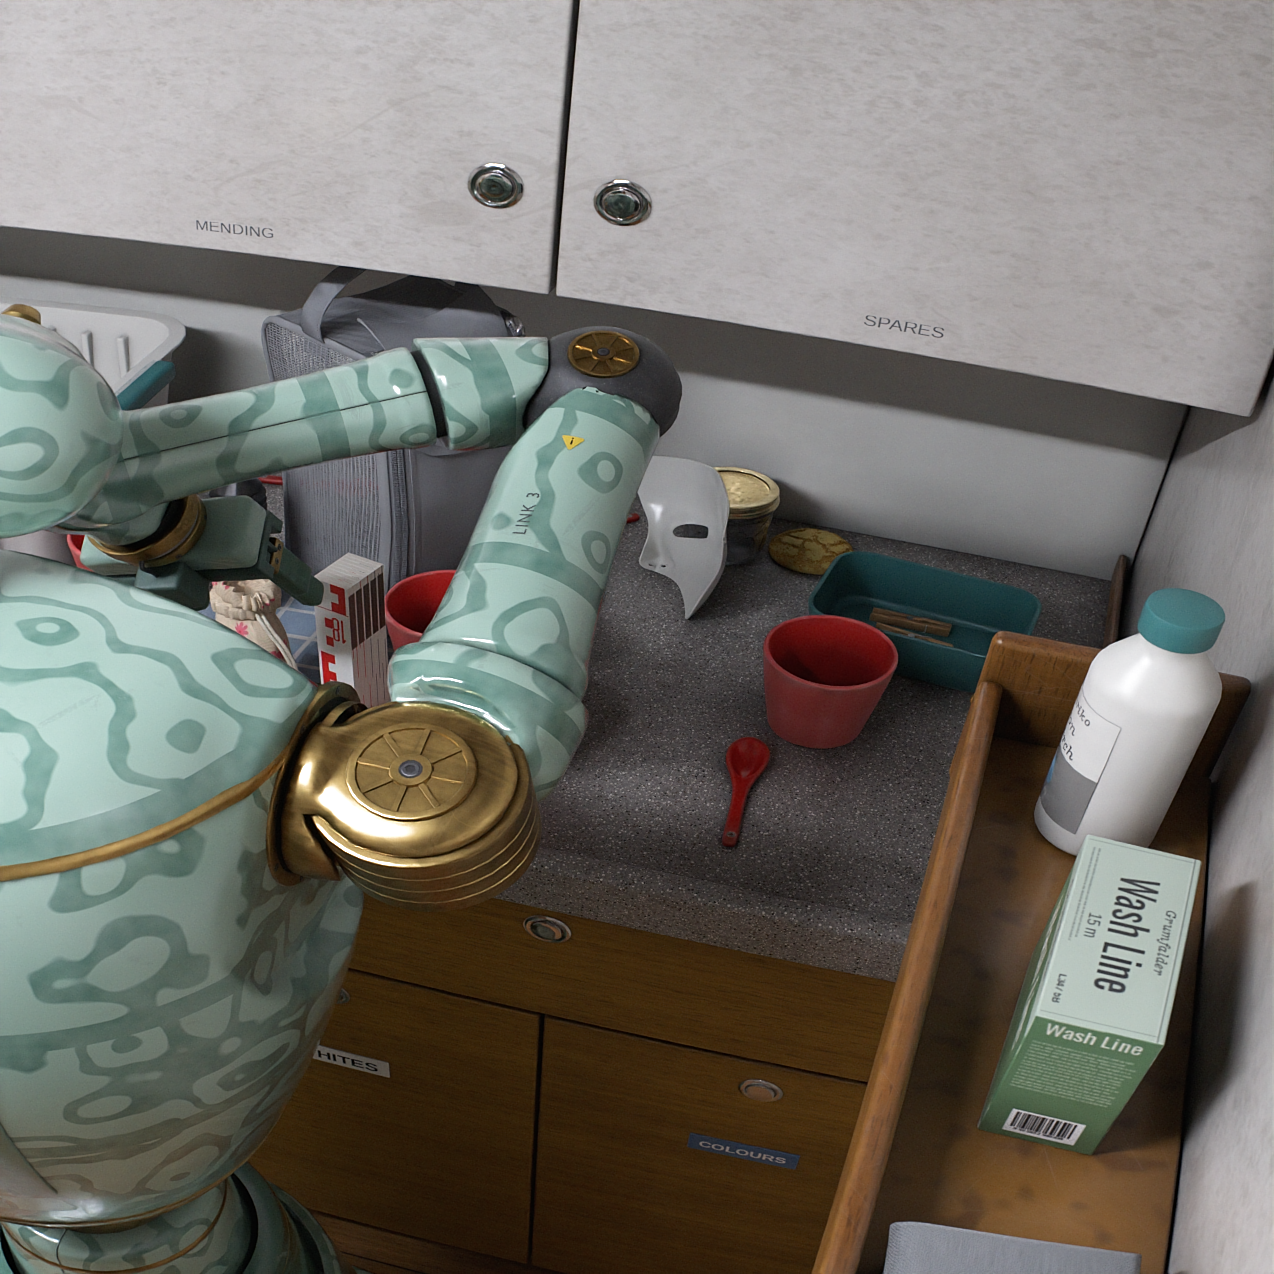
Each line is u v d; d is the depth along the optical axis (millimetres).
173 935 733
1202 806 869
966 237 1024
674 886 1219
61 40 1055
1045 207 996
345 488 1387
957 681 1462
